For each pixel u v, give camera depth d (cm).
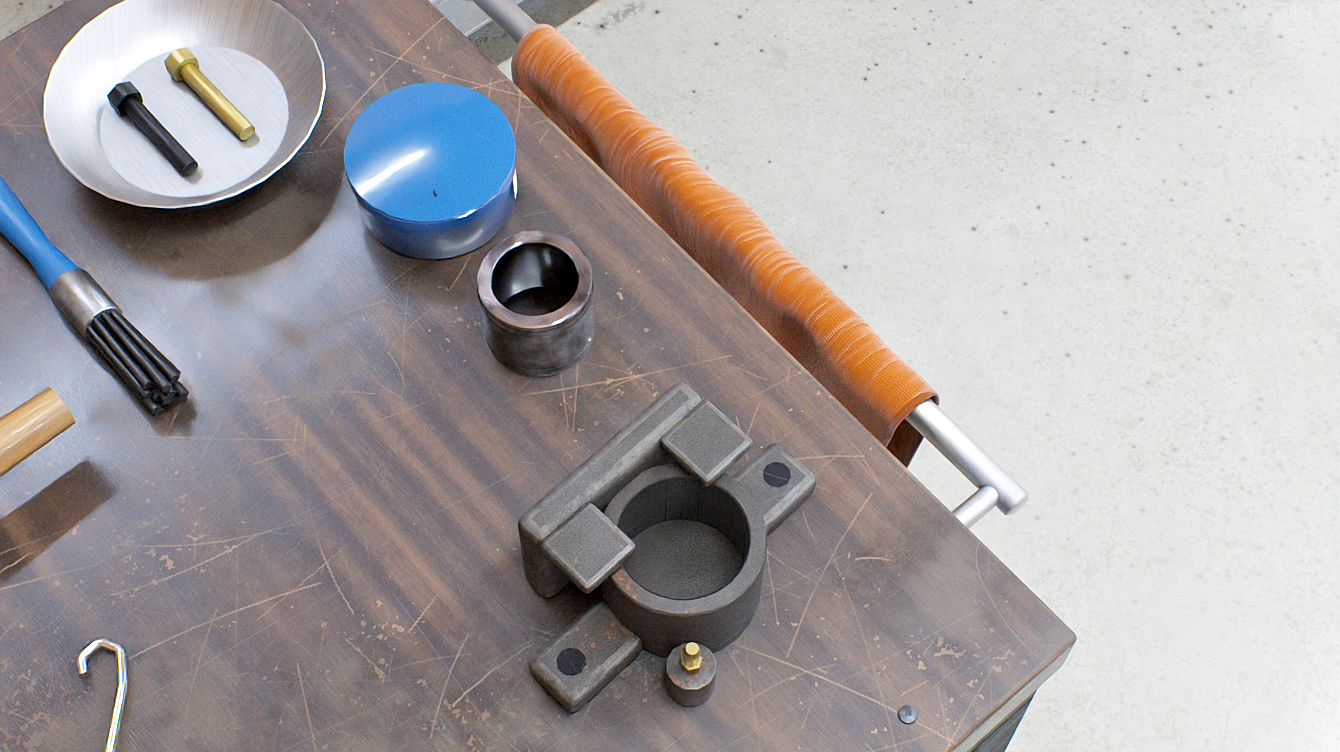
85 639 82.6
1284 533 191.1
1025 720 181.2
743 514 80.3
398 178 90.2
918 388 94.1
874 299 204.4
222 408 88.3
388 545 85.0
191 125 95.0
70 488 86.2
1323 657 184.6
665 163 100.8
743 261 98.4
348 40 99.2
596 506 79.7
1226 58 221.2
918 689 81.8
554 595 83.8
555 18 223.3
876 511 86.0
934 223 209.3
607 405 88.6
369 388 88.9
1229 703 182.2
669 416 80.9
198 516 85.6
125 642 82.6
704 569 83.6
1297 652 184.8
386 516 85.7
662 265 92.4
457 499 86.1
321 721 80.9
